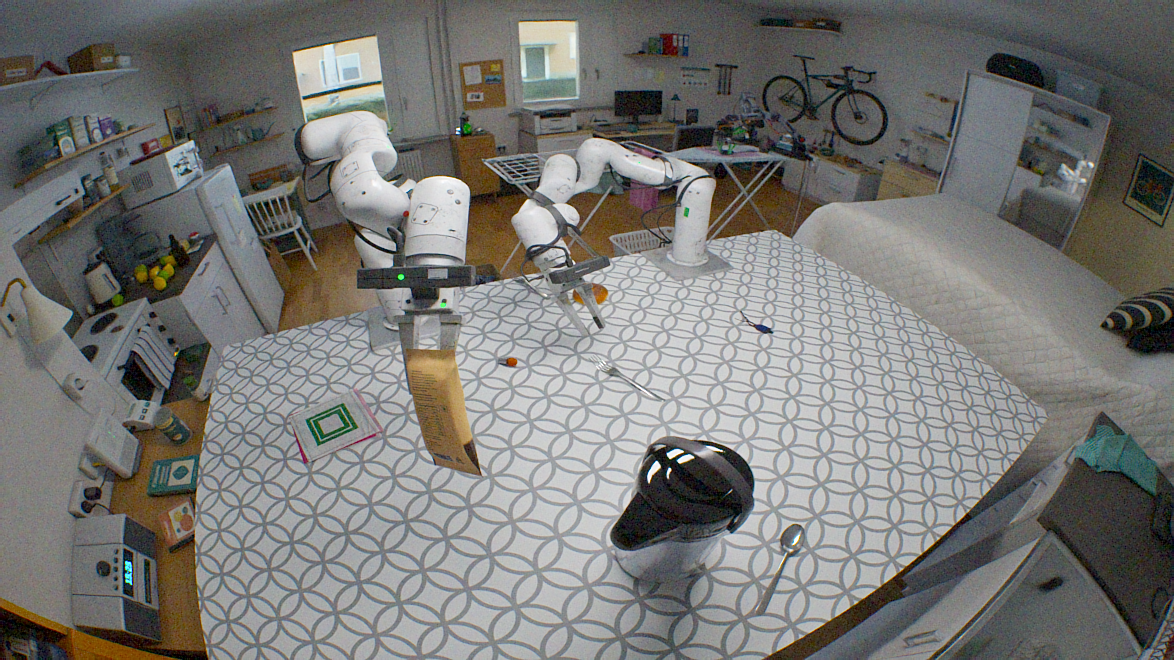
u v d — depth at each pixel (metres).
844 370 0.946
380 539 0.619
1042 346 0.900
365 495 0.693
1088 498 0.484
